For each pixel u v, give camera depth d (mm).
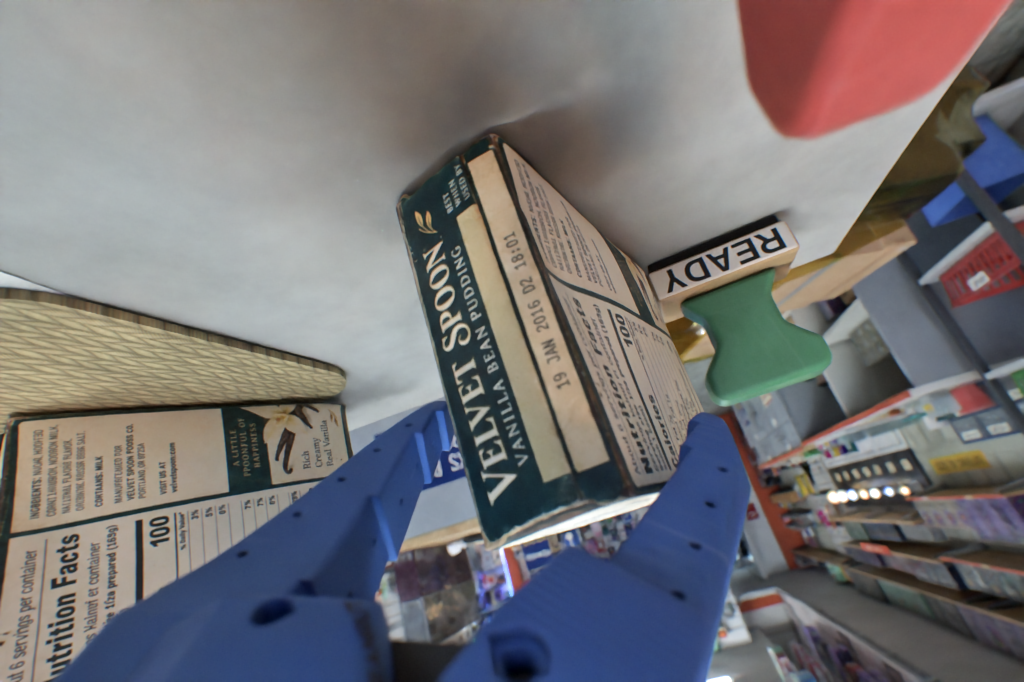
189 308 148
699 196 169
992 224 1468
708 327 197
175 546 171
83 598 156
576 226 136
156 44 84
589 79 113
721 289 197
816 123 50
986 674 2501
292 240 134
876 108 50
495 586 6400
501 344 102
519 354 100
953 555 2774
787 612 5511
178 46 85
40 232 111
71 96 88
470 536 1495
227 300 149
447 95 106
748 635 5127
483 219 111
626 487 86
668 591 65
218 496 184
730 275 192
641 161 144
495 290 105
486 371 103
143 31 82
